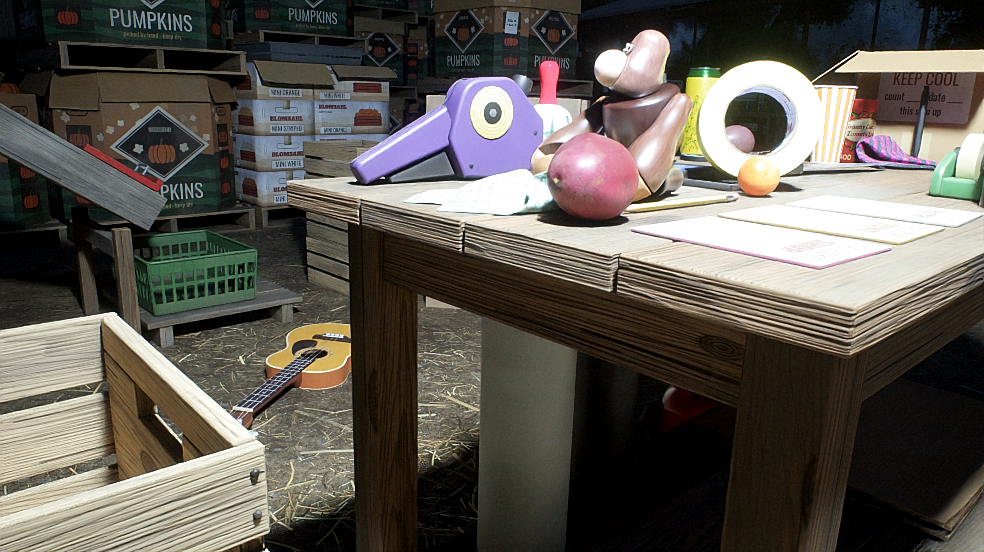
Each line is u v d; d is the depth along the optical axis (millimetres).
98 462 1698
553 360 864
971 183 772
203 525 393
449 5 6206
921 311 429
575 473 1062
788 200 739
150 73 4027
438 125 794
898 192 837
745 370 472
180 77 4128
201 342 2527
